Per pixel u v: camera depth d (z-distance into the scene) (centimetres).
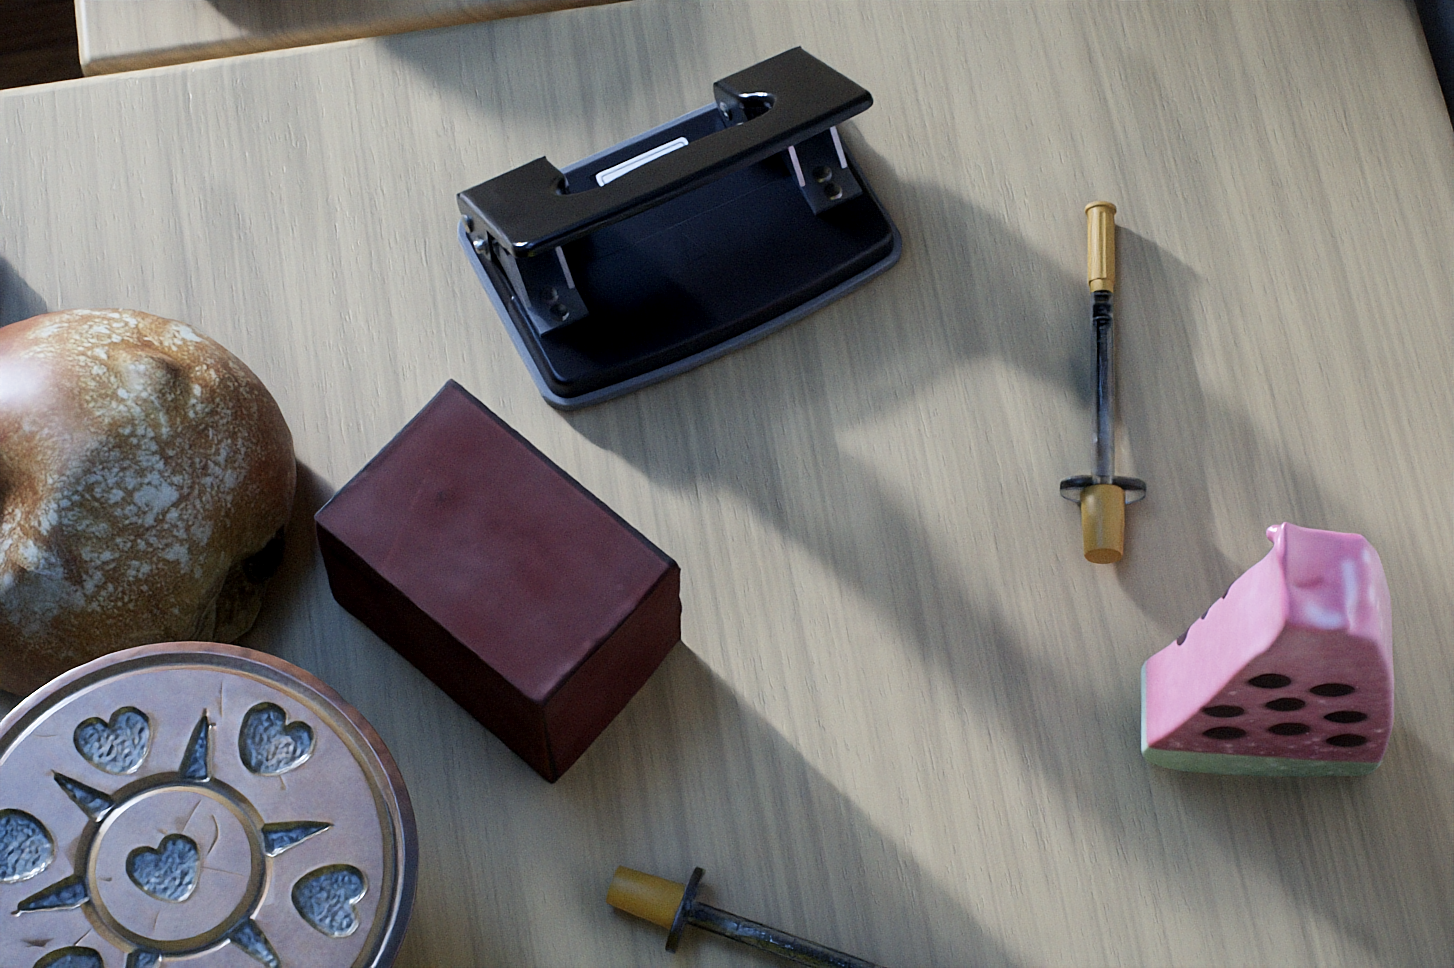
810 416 86.4
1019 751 82.6
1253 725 79.2
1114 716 83.0
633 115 90.2
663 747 82.6
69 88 90.5
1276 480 85.7
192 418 80.4
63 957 72.0
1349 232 88.8
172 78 90.6
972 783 82.3
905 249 88.5
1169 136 90.0
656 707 83.1
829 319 87.6
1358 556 74.2
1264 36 91.3
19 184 89.2
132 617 79.6
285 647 83.7
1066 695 83.2
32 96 90.4
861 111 83.9
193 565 80.1
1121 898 81.0
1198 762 81.6
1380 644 74.5
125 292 87.9
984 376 86.9
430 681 83.3
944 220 88.9
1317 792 82.2
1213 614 78.3
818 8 91.6
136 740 74.0
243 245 88.5
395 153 89.6
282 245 88.5
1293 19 91.5
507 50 91.0
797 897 81.0
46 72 189.8
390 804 73.4
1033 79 90.7
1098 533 83.9
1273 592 74.7
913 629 84.0
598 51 91.0
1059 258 88.4
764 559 84.8
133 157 89.6
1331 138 90.0
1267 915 80.9
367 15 97.3
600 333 86.1
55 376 80.0
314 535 85.0
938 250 88.5
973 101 90.4
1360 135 90.0
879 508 85.4
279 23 97.2
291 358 87.1
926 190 89.2
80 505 78.7
